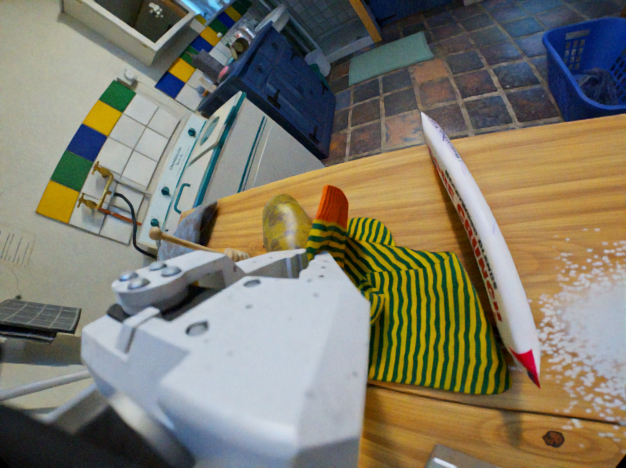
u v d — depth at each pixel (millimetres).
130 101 811
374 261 142
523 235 91
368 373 115
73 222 618
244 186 865
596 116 390
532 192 93
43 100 485
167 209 888
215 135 800
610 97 378
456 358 88
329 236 122
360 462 94
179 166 945
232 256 215
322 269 80
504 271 65
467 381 80
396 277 129
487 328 82
